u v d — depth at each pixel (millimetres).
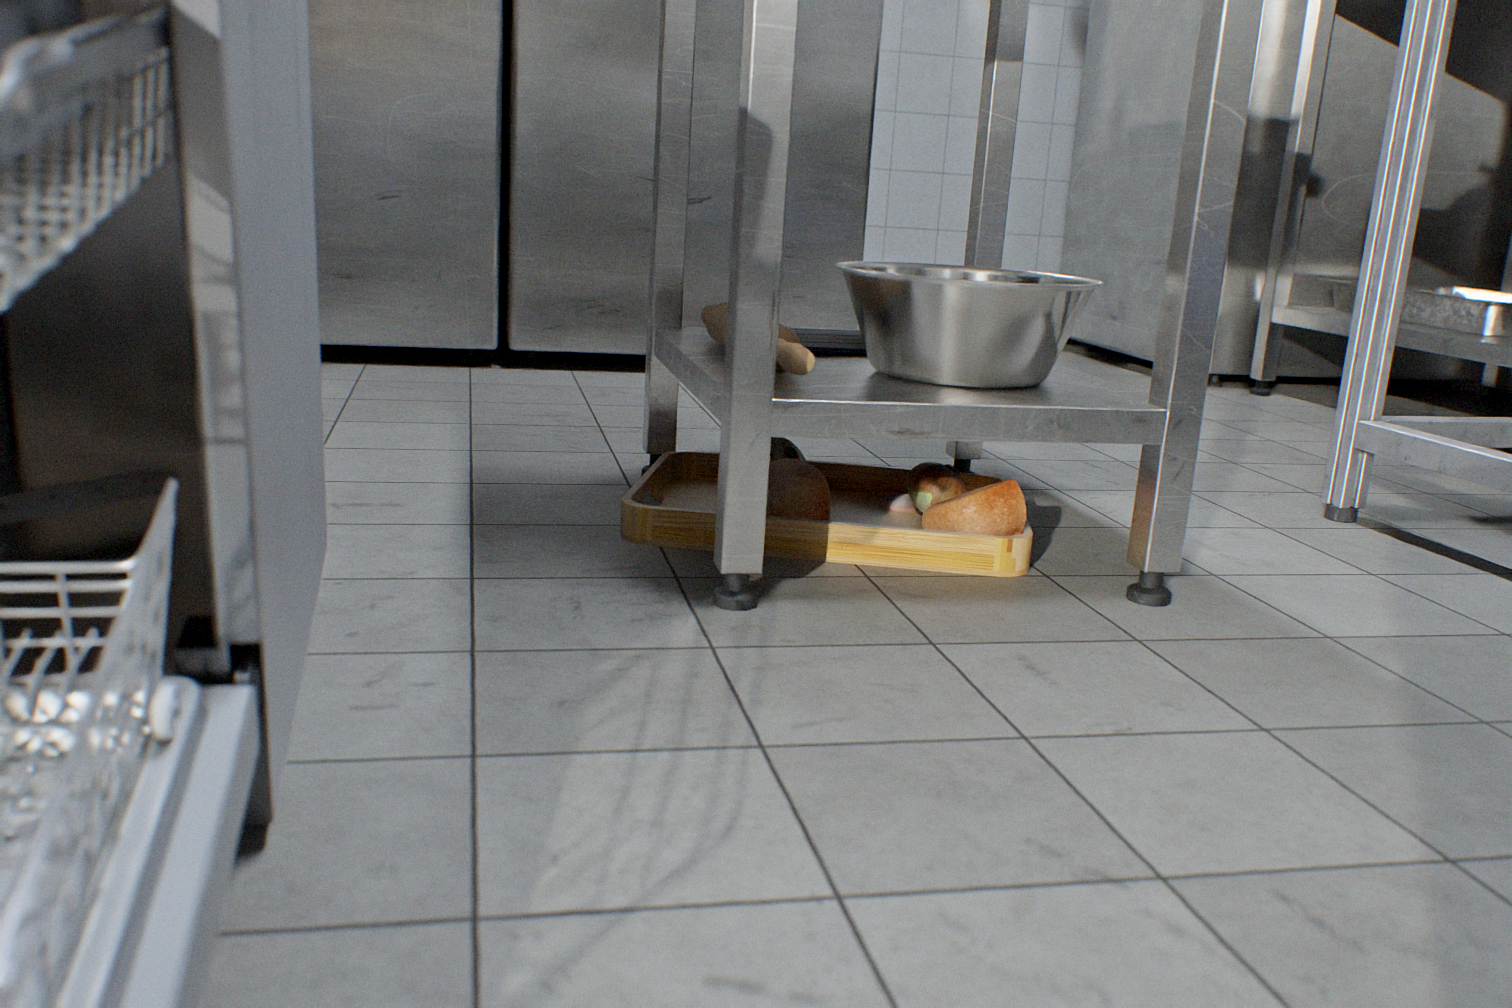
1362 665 1160
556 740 903
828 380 1296
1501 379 2994
